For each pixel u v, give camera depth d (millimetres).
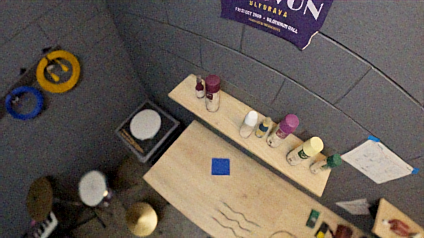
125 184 2017
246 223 1059
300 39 392
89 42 954
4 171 683
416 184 350
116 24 1035
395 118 316
